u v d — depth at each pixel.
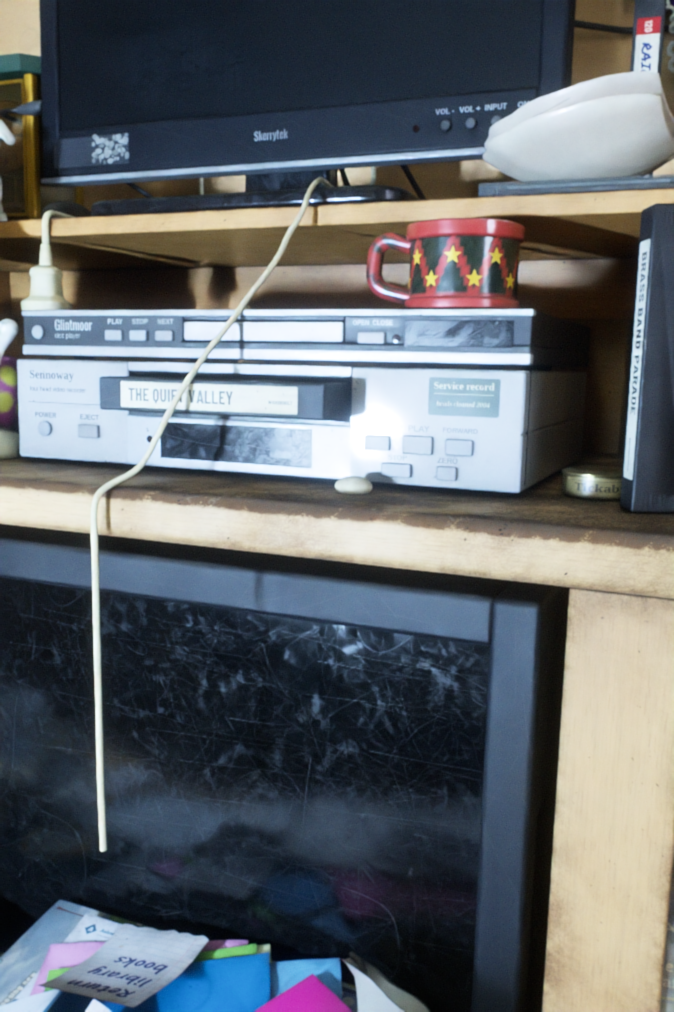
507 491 0.626
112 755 0.873
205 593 0.800
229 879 0.838
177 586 0.811
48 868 0.926
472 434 0.629
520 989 0.740
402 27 0.788
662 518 0.562
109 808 0.882
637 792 0.556
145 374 0.742
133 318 0.732
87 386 0.749
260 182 0.888
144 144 0.898
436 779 0.754
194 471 0.747
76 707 0.884
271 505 0.596
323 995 0.747
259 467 0.698
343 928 0.802
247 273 1.077
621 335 1.003
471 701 0.738
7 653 0.915
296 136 0.835
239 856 0.831
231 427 0.701
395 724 0.762
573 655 0.559
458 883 0.758
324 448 0.674
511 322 0.613
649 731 0.548
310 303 1.051
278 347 0.685
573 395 0.796
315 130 0.828
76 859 0.908
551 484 0.716
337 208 0.736
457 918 0.763
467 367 1.075
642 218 0.567
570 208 0.666
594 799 0.567
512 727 0.707
